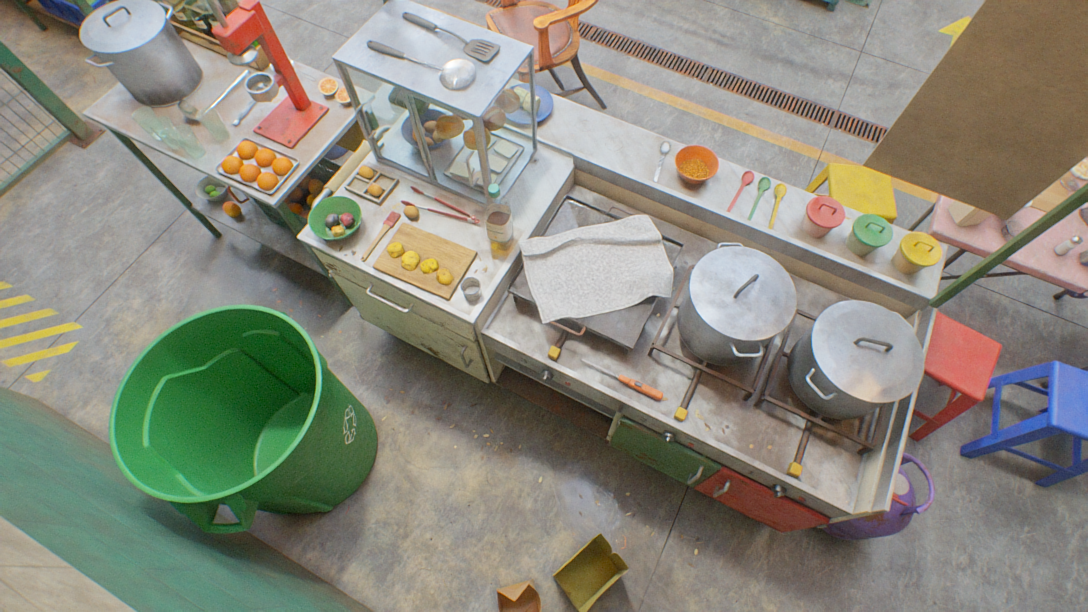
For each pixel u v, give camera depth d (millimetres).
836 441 1639
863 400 1422
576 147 1960
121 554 1289
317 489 1996
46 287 2714
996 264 1434
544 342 1769
